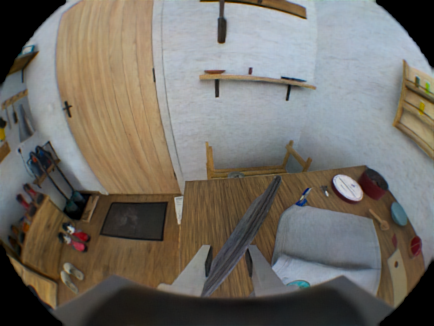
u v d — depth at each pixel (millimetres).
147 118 768
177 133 862
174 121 806
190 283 53
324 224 234
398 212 187
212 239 233
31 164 446
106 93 604
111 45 408
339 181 328
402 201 206
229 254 86
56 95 451
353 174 371
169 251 803
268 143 981
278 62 607
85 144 793
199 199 312
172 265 718
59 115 569
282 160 1103
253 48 553
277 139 964
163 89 656
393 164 268
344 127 531
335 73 474
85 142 783
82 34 250
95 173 994
